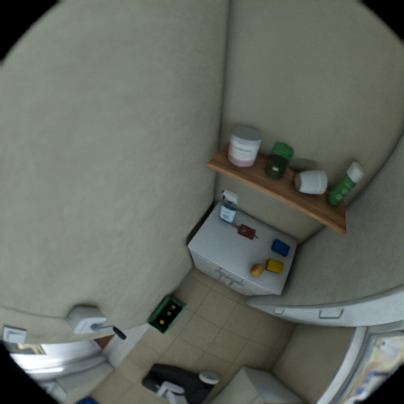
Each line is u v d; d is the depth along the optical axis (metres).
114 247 0.344
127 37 0.106
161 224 0.538
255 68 0.342
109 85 0.152
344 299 0.248
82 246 0.238
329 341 0.492
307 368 0.422
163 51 0.183
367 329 0.274
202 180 0.701
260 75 0.354
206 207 0.956
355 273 0.265
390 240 0.168
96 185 0.232
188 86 0.311
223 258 0.779
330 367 0.261
